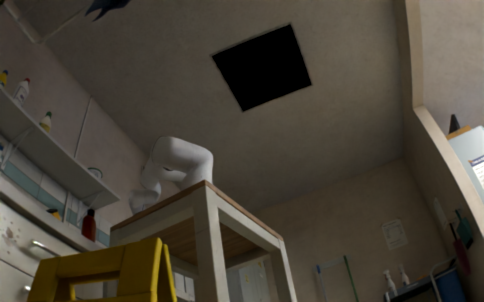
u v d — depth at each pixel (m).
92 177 1.645
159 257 0.332
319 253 3.181
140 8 1.845
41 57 1.786
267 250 0.912
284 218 3.575
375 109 2.797
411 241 2.837
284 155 3.097
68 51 1.956
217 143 2.854
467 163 2.170
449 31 2.194
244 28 2.072
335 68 2.410
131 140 2.670
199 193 0.696
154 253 0.329
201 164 1.009
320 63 2.360
